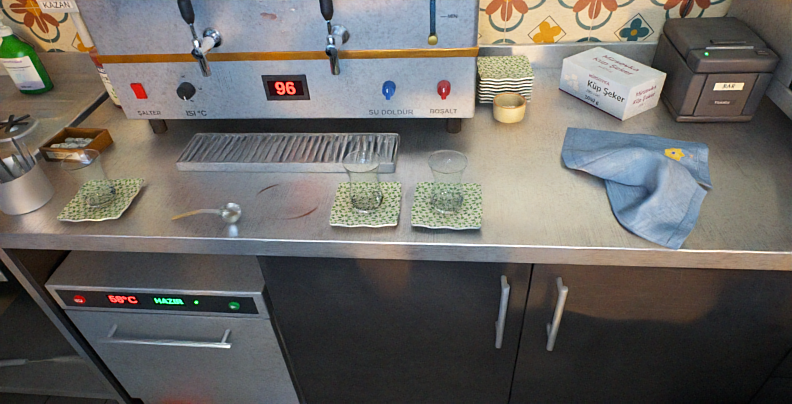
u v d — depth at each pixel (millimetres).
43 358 1508
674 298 848
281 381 1182
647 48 1185
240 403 1275
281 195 911
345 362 1079
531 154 962
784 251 734
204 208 896
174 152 1047
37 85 1295
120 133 1123
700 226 784
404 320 961
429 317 948
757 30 987
